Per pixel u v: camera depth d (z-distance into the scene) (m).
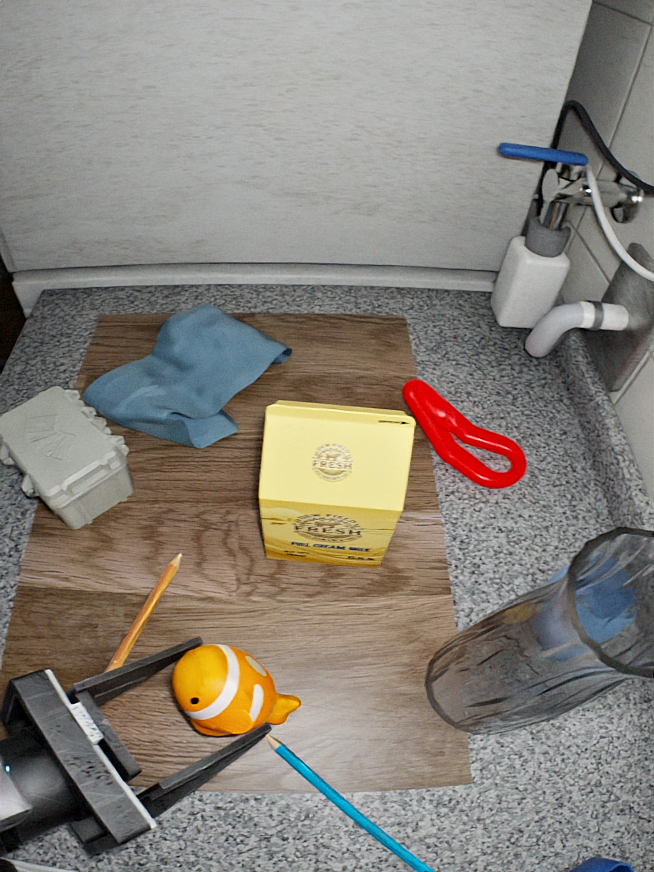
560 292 0.543
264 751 0.317
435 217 0.559
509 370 0.536
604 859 0.251
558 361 0.539
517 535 0.423
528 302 0.504
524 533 0.424
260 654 0.359
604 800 0.292
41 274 0.626
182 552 0.404
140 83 0.421
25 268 0.598
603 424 0.452
